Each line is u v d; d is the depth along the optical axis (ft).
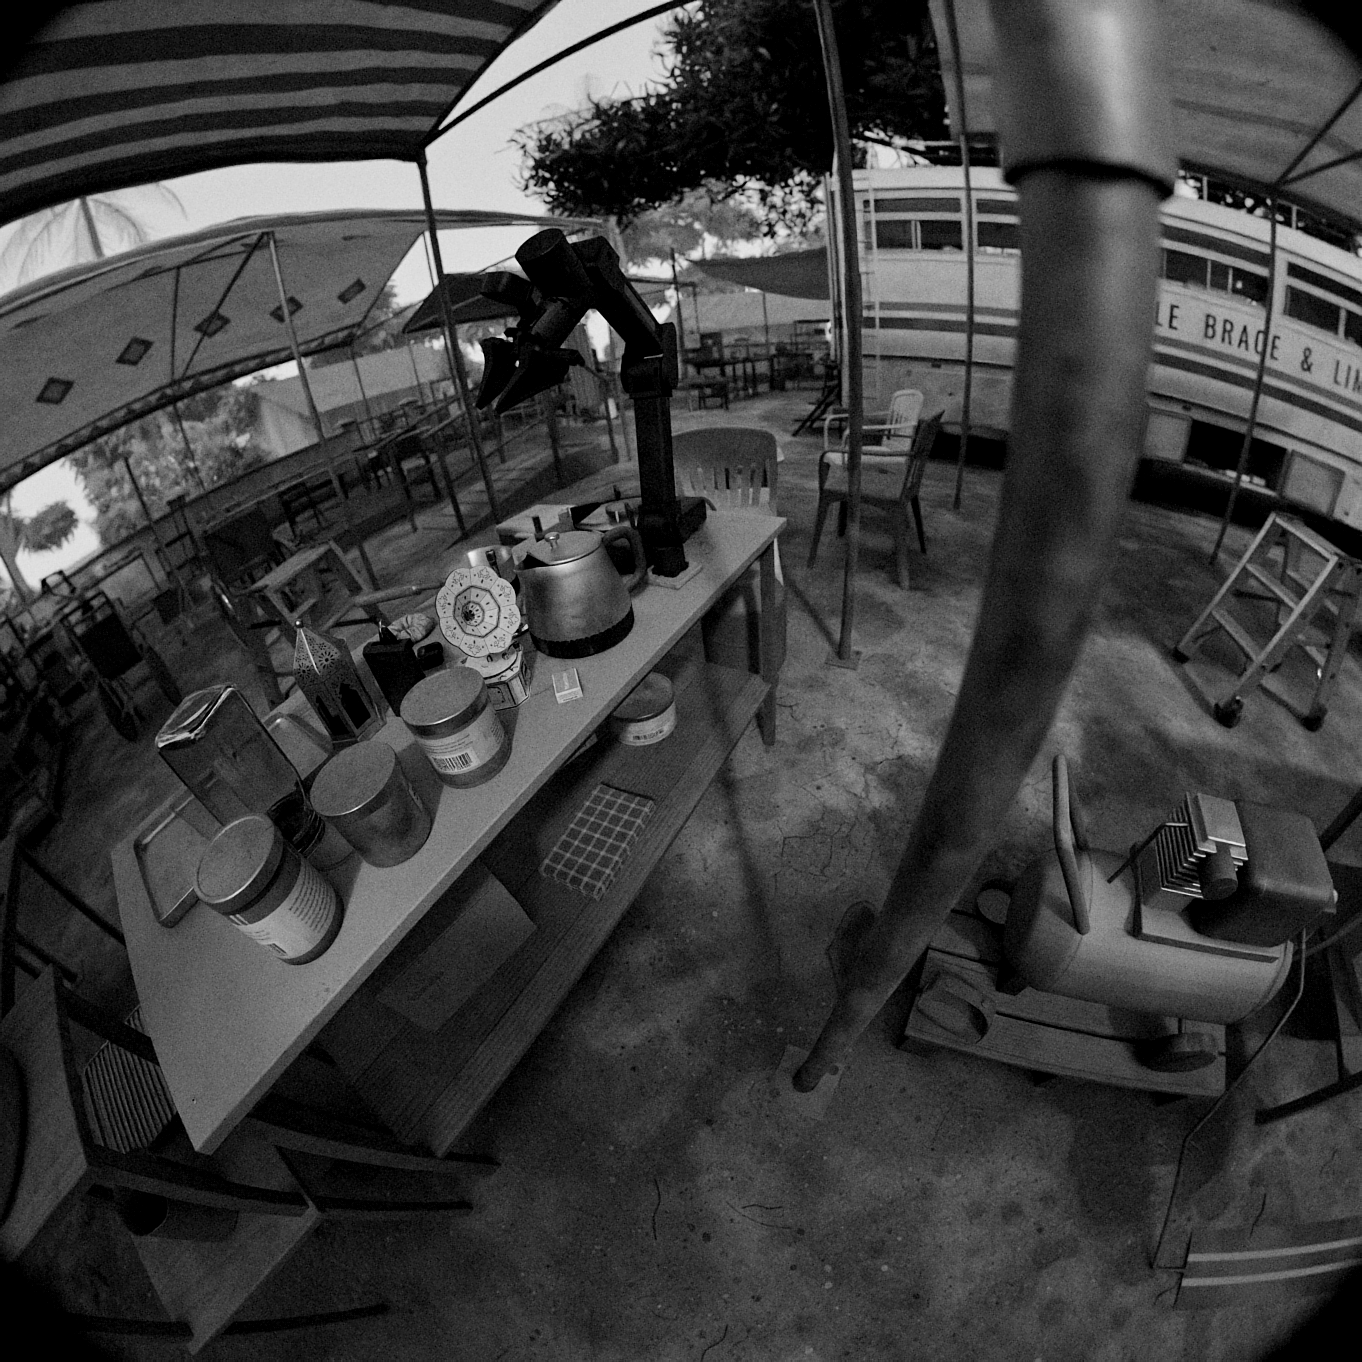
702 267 21.939
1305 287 4.190
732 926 3.627
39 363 5.482
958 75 3.495
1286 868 1.046
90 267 2.754
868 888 3.719
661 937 3.611
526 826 3.607
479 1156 2.090
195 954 1.157
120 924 3.318
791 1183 2.023
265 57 1.469
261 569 14.661
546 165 14.194
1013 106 0.193
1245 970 1.223
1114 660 5.482
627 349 2.433
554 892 3.122
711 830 4.423
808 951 3.365
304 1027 1.022
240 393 38.386
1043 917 1.903
